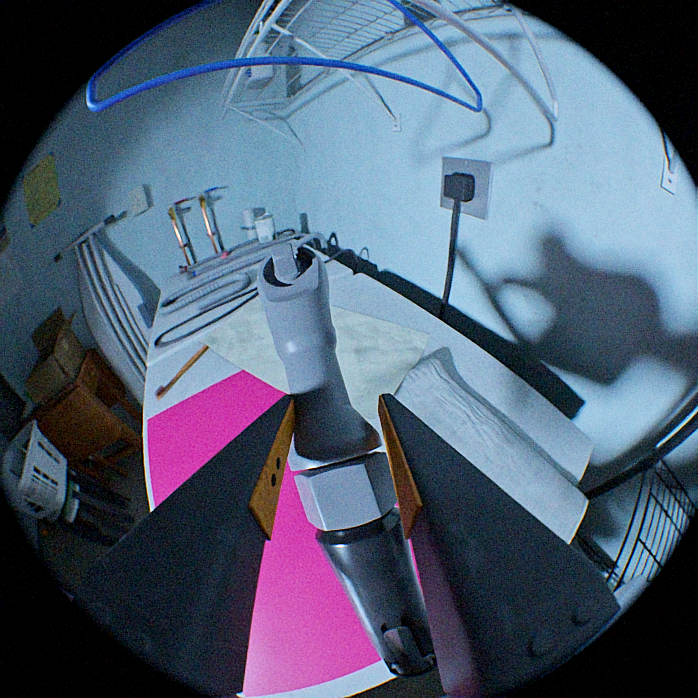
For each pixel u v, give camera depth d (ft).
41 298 1.179
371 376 1.055
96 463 2.435
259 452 0.187
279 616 0.356
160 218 2.161
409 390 0.926
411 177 1.425
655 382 0.482
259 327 1.381
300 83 1.562
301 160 2.509
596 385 0.870
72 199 0.999
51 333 1.420
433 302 1.906
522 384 0.952
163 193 1.982
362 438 0.258
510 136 0.696
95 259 1.614
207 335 1.368
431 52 0.568
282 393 1.011
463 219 1.283
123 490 2.556
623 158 0.263
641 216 0.338
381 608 0.166
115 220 1.696
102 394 2.515
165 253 2.490
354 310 1.452
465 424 0.817
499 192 0.971
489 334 1.532
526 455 0.676
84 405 1.695
